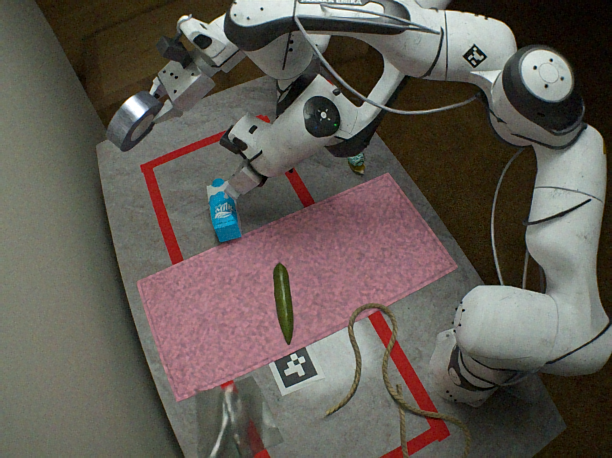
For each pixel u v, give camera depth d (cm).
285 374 77.0
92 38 211.2
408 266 87.3
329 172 100.1
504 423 69.9
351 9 42.7
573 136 41.5
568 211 41.1
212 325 81.6
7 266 48.4
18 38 82.6
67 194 89.8
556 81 36.9
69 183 94.4
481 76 48.0
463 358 61.5
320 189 97.7
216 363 77.7
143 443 67.4
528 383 73.6
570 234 41.1
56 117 99.1
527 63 38.3
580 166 40.9
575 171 41.2
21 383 39.8
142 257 89.6
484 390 61.8
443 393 72.7
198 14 213.7
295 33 48.1
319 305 83.5
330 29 46.4
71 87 128.1
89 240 95.0
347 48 224.0
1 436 32.7
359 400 74.2
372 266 87.5
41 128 83.4
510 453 66.6
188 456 68.5
